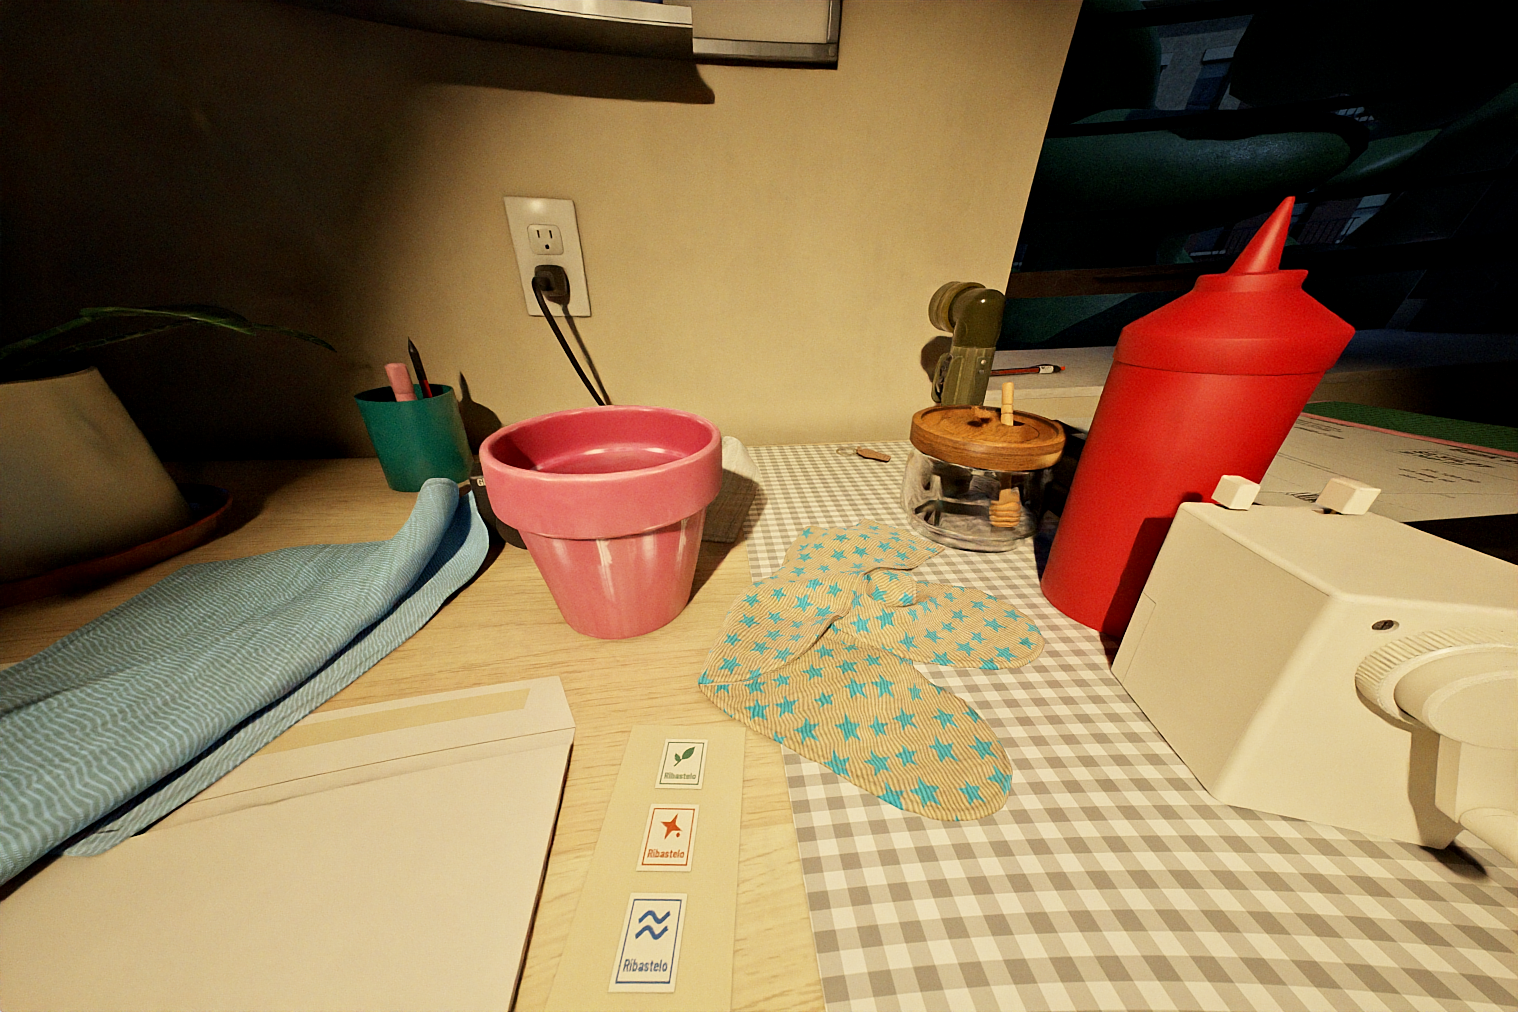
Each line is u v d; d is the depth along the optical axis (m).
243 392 0.590
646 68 0.502
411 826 0.221
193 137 0.501
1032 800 0.232
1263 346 0.247
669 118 0.519
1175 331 0.265
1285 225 0.257
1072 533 0.332
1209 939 0.195
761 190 0.553
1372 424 0.579
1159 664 0.265
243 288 0.549
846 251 0.589
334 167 0.513
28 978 0.195
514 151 0.518
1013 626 0.329
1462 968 0.200
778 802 0.229
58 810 0.225
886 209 0.575
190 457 0.615
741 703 0.272
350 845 0.216
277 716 0.276
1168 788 0.241
